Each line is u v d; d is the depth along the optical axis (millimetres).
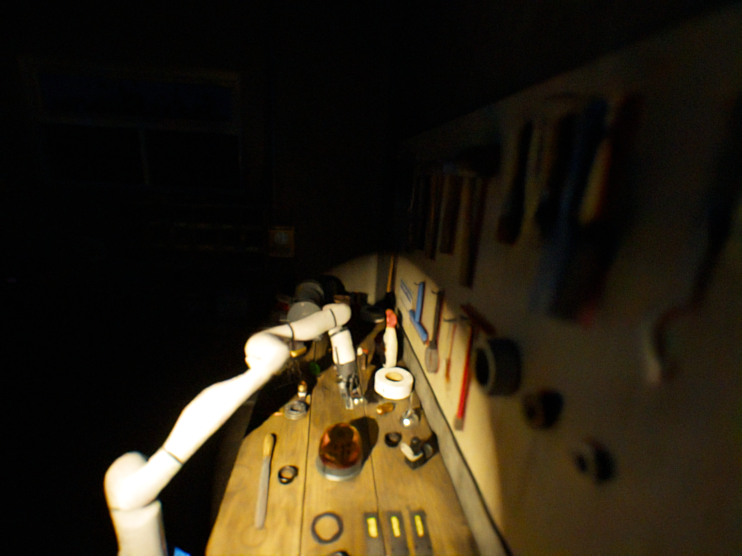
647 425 414
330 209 2678
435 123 1348
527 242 648
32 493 1963
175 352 2921
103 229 2584
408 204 1605
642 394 422
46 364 2858
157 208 2557
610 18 511
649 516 409
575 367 536
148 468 797
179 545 1740
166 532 1798
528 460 651
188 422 861
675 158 389
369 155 2585
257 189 2590
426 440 1235
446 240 1054
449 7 1220
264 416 1307
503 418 745
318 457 1088
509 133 750
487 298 833
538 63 686
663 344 397
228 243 2561
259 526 901
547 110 621
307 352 1784
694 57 371
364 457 1146
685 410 371
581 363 523
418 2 1667
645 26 453
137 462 823
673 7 417
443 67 1269
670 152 395
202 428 869
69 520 1829
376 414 1354
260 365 955
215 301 2769
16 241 2559
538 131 646
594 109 438
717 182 337
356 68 2409
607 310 478
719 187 336
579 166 456
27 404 2407
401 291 1766
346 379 1246
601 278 489
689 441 367
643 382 421
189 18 2246
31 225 2535
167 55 2295
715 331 345
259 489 999
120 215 2397
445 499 1013
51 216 2528
